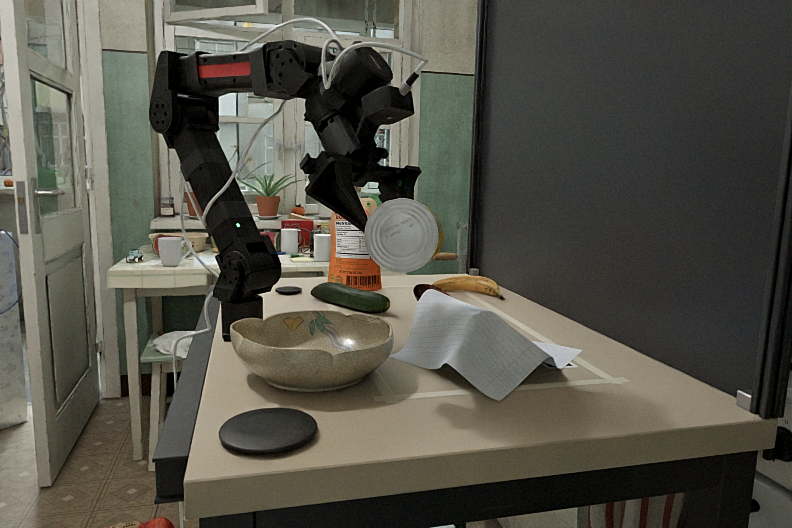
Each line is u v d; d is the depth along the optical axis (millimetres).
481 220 1385
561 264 1031
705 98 700
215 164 845
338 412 598
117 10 2519
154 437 2105
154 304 2667
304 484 487
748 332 645
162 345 2092
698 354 718
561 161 1025
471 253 1412
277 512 495
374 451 517
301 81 692
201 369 724
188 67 819
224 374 700
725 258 675
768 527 771
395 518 525
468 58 2942
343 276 1197
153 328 2683
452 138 2989
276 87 729
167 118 835
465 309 747
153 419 2098
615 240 878
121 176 2630
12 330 2408
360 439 539
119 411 2621
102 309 2690
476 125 1362
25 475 2067
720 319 684
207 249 2575
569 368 751
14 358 2427
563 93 1015
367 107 638
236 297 820
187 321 2806
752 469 625
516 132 1196
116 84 2565
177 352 2078
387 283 1290
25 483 2015
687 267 734
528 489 556
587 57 941
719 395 670
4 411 2416
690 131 725
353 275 1191
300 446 523
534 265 1130
